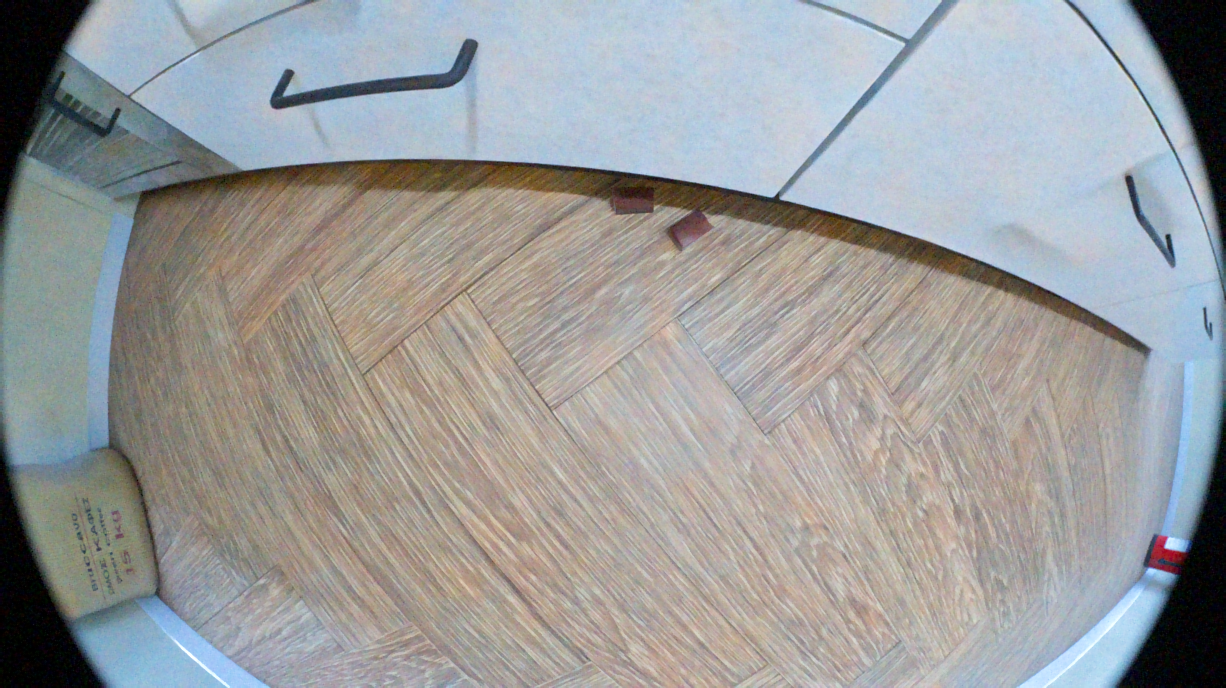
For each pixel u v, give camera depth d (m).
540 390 0.446
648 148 0.314
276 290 0.457
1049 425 0.440
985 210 0.258
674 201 0.469
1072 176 0.154
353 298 0.456
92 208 0.332
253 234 0.466
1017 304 0.461
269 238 0.465
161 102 0.179
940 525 0.426
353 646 0.403
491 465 0.437
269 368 0.445
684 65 0.208
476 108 0.275
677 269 0.461
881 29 0.140
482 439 0.440
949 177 0.238
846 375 0.449
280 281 0.458
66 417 0.285
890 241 0.468
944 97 0.163
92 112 0.127
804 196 0.342
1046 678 0.316
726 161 0.313
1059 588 0.396
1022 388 0.447
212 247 0.465
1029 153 0.164
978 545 0.420
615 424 0.443
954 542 0.423
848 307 0.458
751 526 0.431
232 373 0.444
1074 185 0.161
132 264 0.464
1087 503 0.418
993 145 0.179
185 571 0.400
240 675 0.358
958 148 0.201
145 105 0.170
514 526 0.430
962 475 0.434
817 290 0.460
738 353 0.451
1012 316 0.459
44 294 0.218
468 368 0.448
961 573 0.416
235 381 0.443
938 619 0.407
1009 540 0.419
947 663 0.394
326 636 0.403
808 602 0.418
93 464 0.299
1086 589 0.386
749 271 0.461
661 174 0.355
